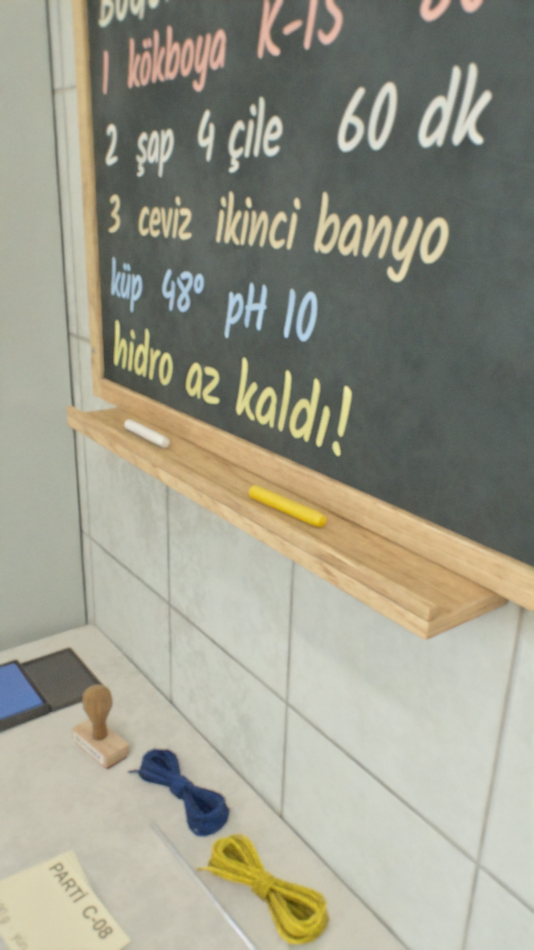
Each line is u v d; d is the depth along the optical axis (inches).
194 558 27.97
